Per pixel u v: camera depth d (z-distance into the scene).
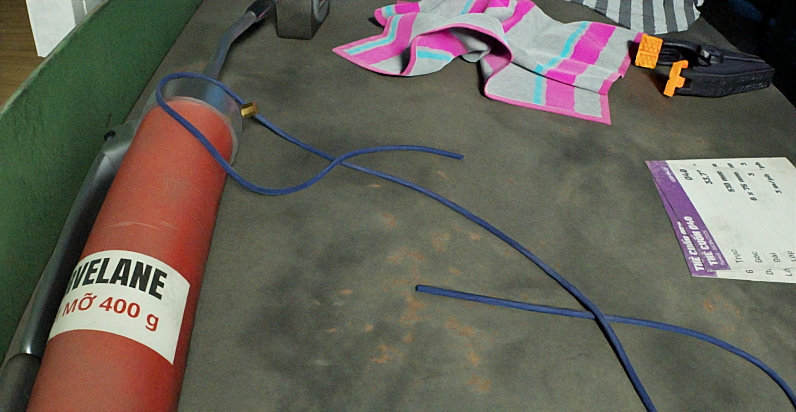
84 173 0.332
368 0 0.588
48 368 0.179
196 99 0.306
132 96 0.404
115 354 0.186
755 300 0.292
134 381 0.184
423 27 0.470
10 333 0.245
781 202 0.363
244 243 0.309
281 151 0.374
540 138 0.402
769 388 0.247
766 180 0.382
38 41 0.329
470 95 0.442
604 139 0.407
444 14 0.490
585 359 0.261
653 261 0.313
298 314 0.275
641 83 0.484
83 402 0.168
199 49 0.486
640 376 0.254
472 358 0.260
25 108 0.256
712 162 0.394
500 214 0.337
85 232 0.288
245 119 0.401
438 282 0.295
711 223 0.340
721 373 0.255
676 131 0.425
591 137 0.408
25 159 0.260
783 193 0.371
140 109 0.408
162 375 0.197
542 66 0.463
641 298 0.292
